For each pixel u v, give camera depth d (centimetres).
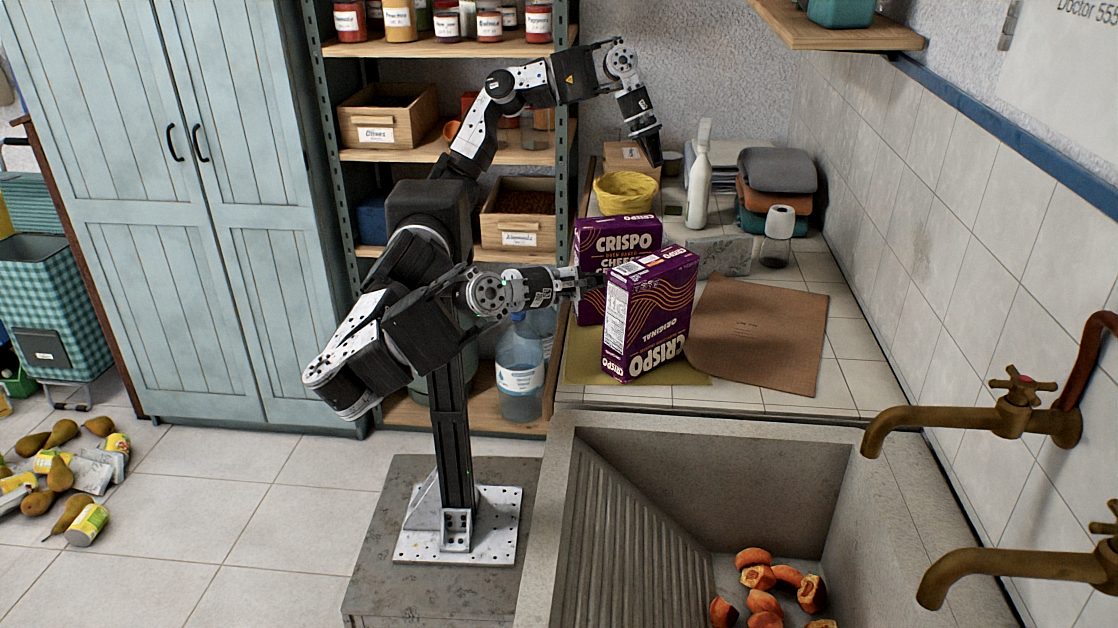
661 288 119.2
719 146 216.1
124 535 216.2
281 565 205.4
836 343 136.9
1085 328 72.1
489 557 146.2
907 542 95.3
